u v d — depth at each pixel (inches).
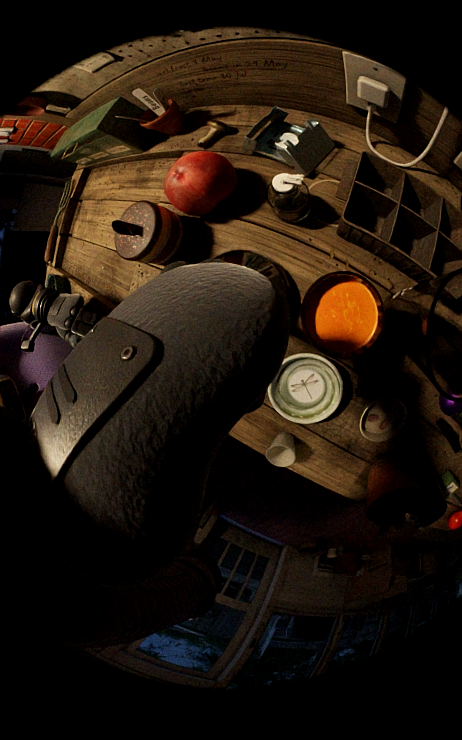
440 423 7.03
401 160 4.34
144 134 7.97
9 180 18.46
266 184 8.01
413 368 7.34
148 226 7.94
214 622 70.57
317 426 10.64
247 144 6.57
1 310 90.87
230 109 6.43
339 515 51.07
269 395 10.24
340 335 6.15
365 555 47.34
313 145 5.47
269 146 7.04
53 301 9.85
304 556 60.61
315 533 57.45
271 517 62.57
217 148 7.99
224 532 68.24
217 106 6.50
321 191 7.16
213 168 6.28
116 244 8.91
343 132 5.05
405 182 4.26
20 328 11.94
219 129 6.78
